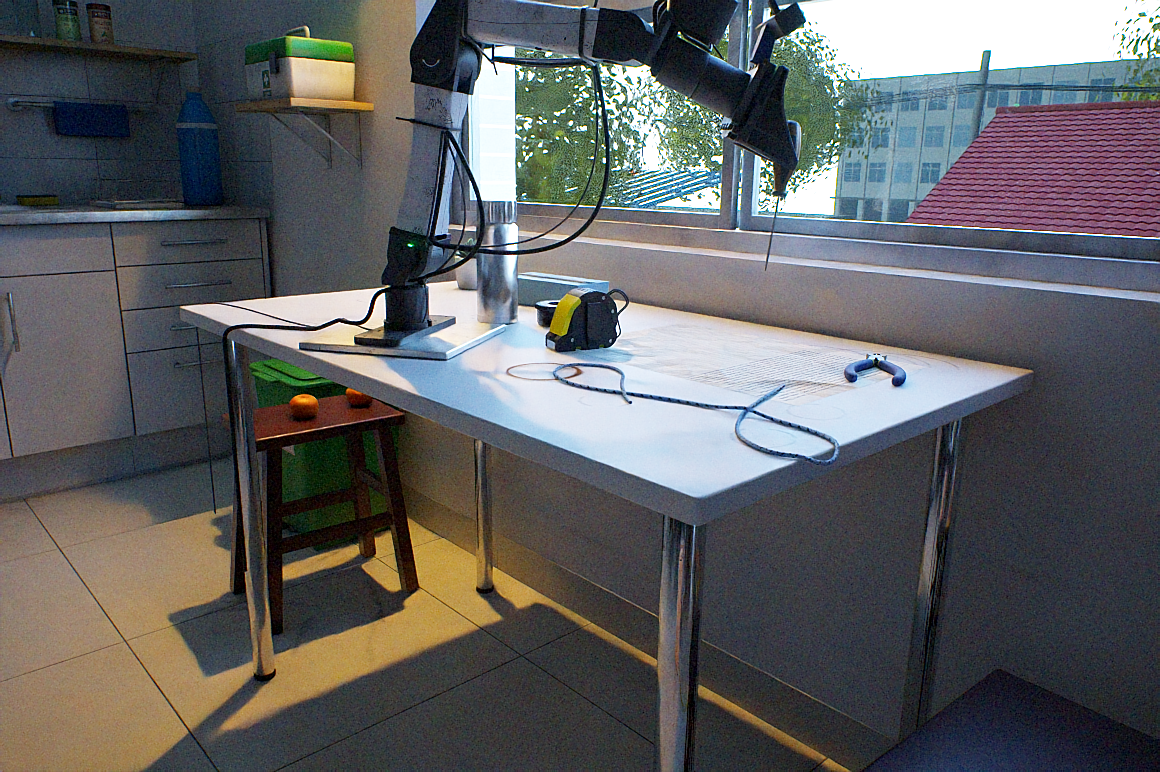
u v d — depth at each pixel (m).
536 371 1.059
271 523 1.792
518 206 2.020
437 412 0.916
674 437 0.804
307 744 1.487
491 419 0.854
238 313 1.446
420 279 1.209
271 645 1.666
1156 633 1.061
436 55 1.086
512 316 1.373
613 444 0.781
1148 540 1.052
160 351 2.679
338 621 1.890
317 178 2.546
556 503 1.927
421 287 1.214
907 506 1.286
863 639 1.380
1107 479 1.076
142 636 1.820
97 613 1.911
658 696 0.799
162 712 1.569
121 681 1.661
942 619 1.177
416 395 0.944
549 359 1.127
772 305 1.410
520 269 1.892
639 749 1.485
